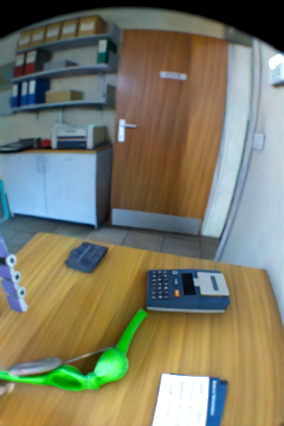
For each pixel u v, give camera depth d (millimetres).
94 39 1239
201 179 1821
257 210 740
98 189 1953
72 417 238
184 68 1276
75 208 2032
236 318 432
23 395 257
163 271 513
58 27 1102
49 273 529
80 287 498
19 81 1597
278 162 566
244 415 231
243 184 931
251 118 780
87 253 584
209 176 1792
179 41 1116
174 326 417
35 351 340
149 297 451
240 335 391
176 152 1723
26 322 394
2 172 2473
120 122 1636
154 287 471
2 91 1810
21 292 260
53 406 251
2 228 2067
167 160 1776
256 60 576
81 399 271
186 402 264
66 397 270
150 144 1718
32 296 458
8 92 1763
